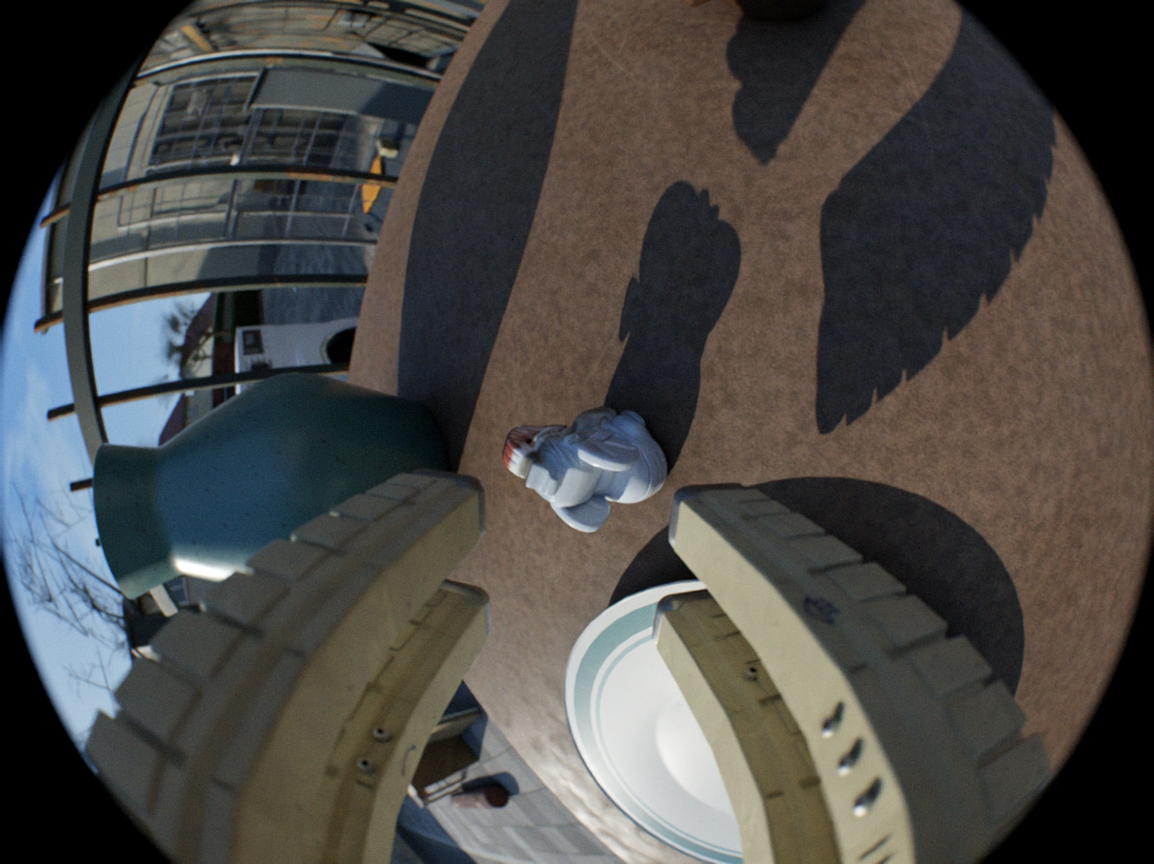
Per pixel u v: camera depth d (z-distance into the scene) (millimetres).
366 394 216
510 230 185
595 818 211
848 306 97
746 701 65
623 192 141
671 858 167
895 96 63
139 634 351
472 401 221
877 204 83
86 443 190
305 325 1017
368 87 850
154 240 3345
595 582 178
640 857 187
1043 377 54
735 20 87
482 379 213
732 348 124
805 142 91
